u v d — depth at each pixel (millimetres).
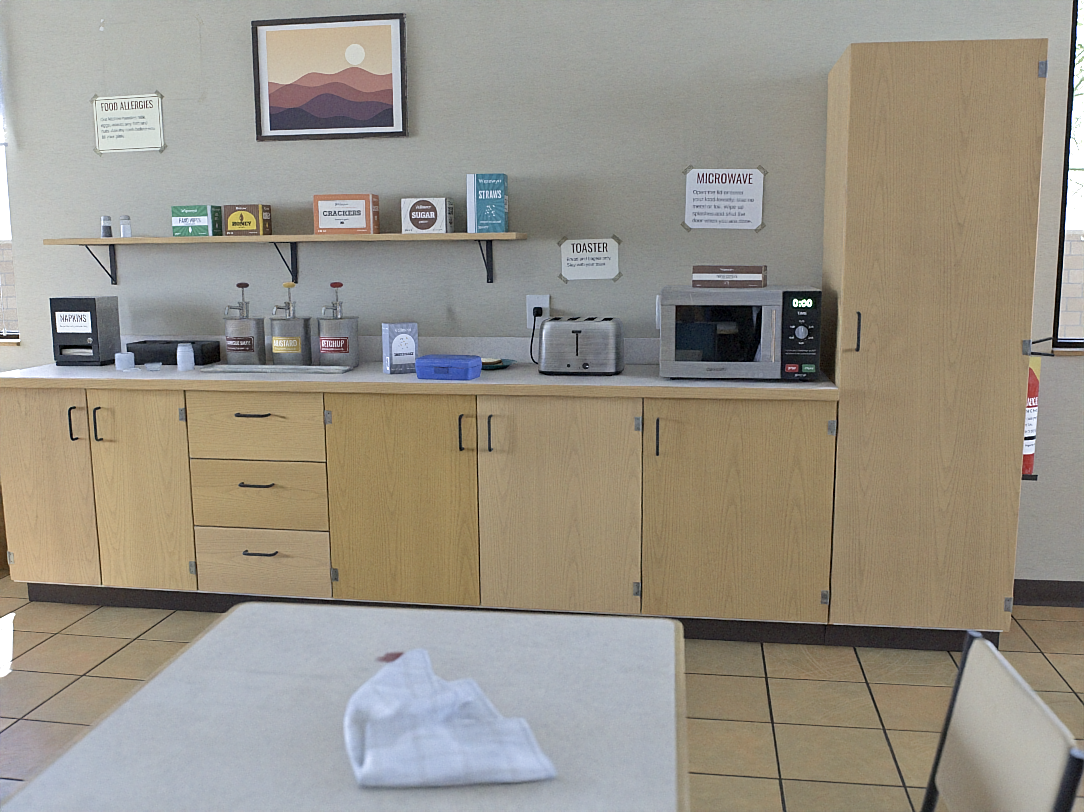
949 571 3208
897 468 3184
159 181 4031
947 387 3120
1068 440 3636
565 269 3827
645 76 3671
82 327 3877
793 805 2420
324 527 3527
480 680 1397
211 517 3591
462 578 3475
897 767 2593
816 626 3387
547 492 3378
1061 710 2889
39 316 4211
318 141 3902
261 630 1584
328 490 3505
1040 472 3669
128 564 3675
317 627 1596
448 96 3796
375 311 3974
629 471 3323
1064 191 3575
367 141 3872
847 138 3070
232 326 3789
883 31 3518
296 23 3820
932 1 3477
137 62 3968
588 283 3824
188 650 1505
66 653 3359
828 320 3462
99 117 4027
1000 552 3173
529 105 3754
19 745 2726
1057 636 3441
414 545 3484
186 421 3552
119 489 3633
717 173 3683
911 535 3210
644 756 1184
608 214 3771
